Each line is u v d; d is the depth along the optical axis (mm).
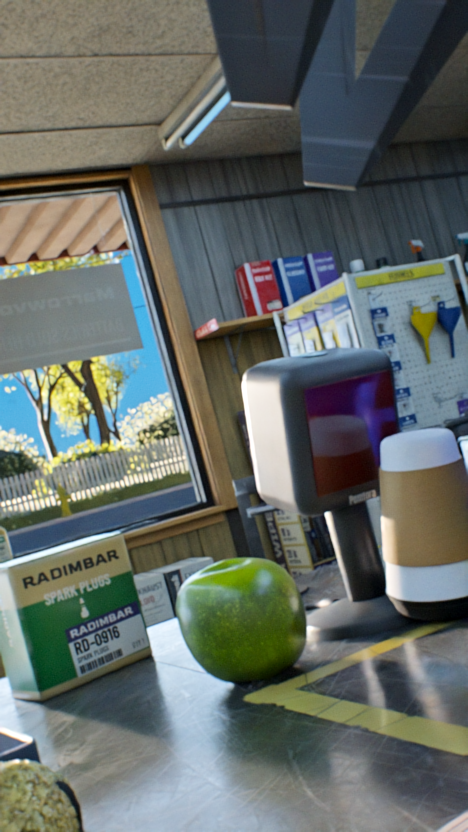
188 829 324
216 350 4405
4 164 3919
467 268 4995
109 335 4243
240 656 489
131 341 4288
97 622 639
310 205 4789
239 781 358
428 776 314
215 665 496
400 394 3441
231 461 4349
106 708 537
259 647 488
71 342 4154
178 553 4157
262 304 4299
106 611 645
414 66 162
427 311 3574
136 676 604
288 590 507
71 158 4057
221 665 494
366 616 555
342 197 4892
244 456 4385
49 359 4095
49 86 3305
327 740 379
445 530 514
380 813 295
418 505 515
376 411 574
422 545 516
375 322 3440
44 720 548
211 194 4526
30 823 301
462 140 5355
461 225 5248
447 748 334
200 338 4320
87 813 368
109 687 592
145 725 477
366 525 586
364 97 165
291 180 4759
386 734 366
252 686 498
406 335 3508
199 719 461
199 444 4338
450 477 516
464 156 5343
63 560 632
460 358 3613
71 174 4204
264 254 4613
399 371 3456
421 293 3578
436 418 3512
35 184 4139
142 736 458
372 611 559
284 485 571
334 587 743
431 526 514
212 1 131
